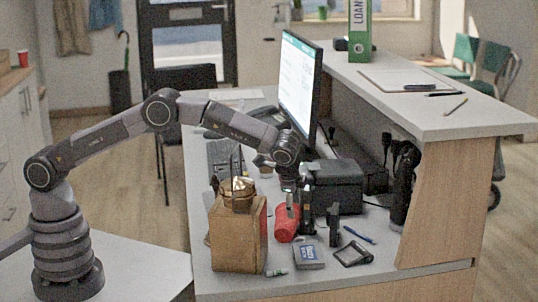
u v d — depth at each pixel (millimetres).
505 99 4625
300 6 5657
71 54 5411
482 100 1415
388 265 1328
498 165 3148
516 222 3054
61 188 1326
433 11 5869
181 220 3267
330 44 2386
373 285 1307
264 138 1176
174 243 2996
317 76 1750
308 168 1608
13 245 1242
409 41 5938
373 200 1697
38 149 3488
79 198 3599
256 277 1302
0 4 4091
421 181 1236
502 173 3031
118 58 5507
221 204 1323
